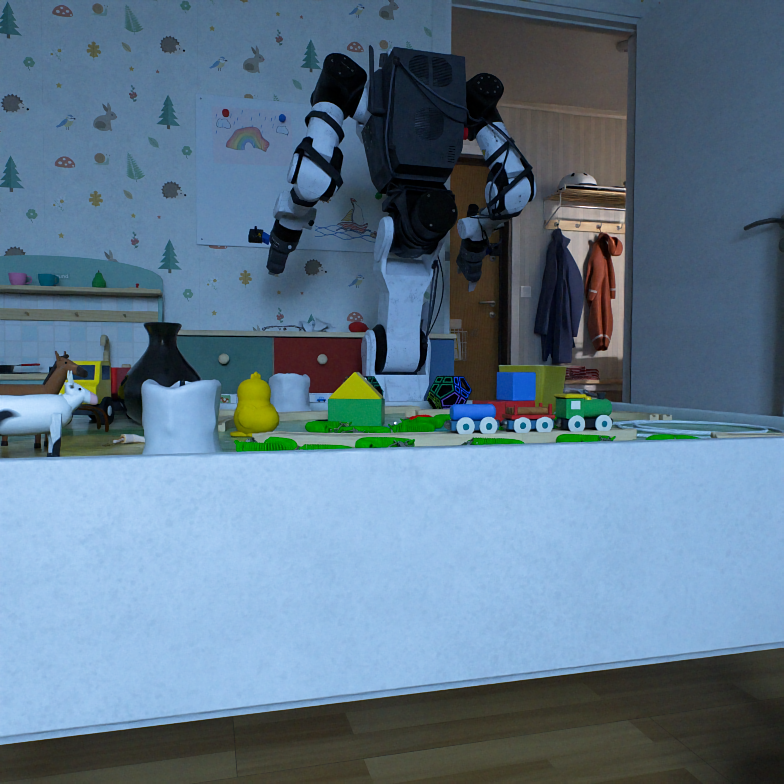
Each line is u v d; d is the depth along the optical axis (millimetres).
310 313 2716
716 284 2546
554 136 5152
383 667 589
